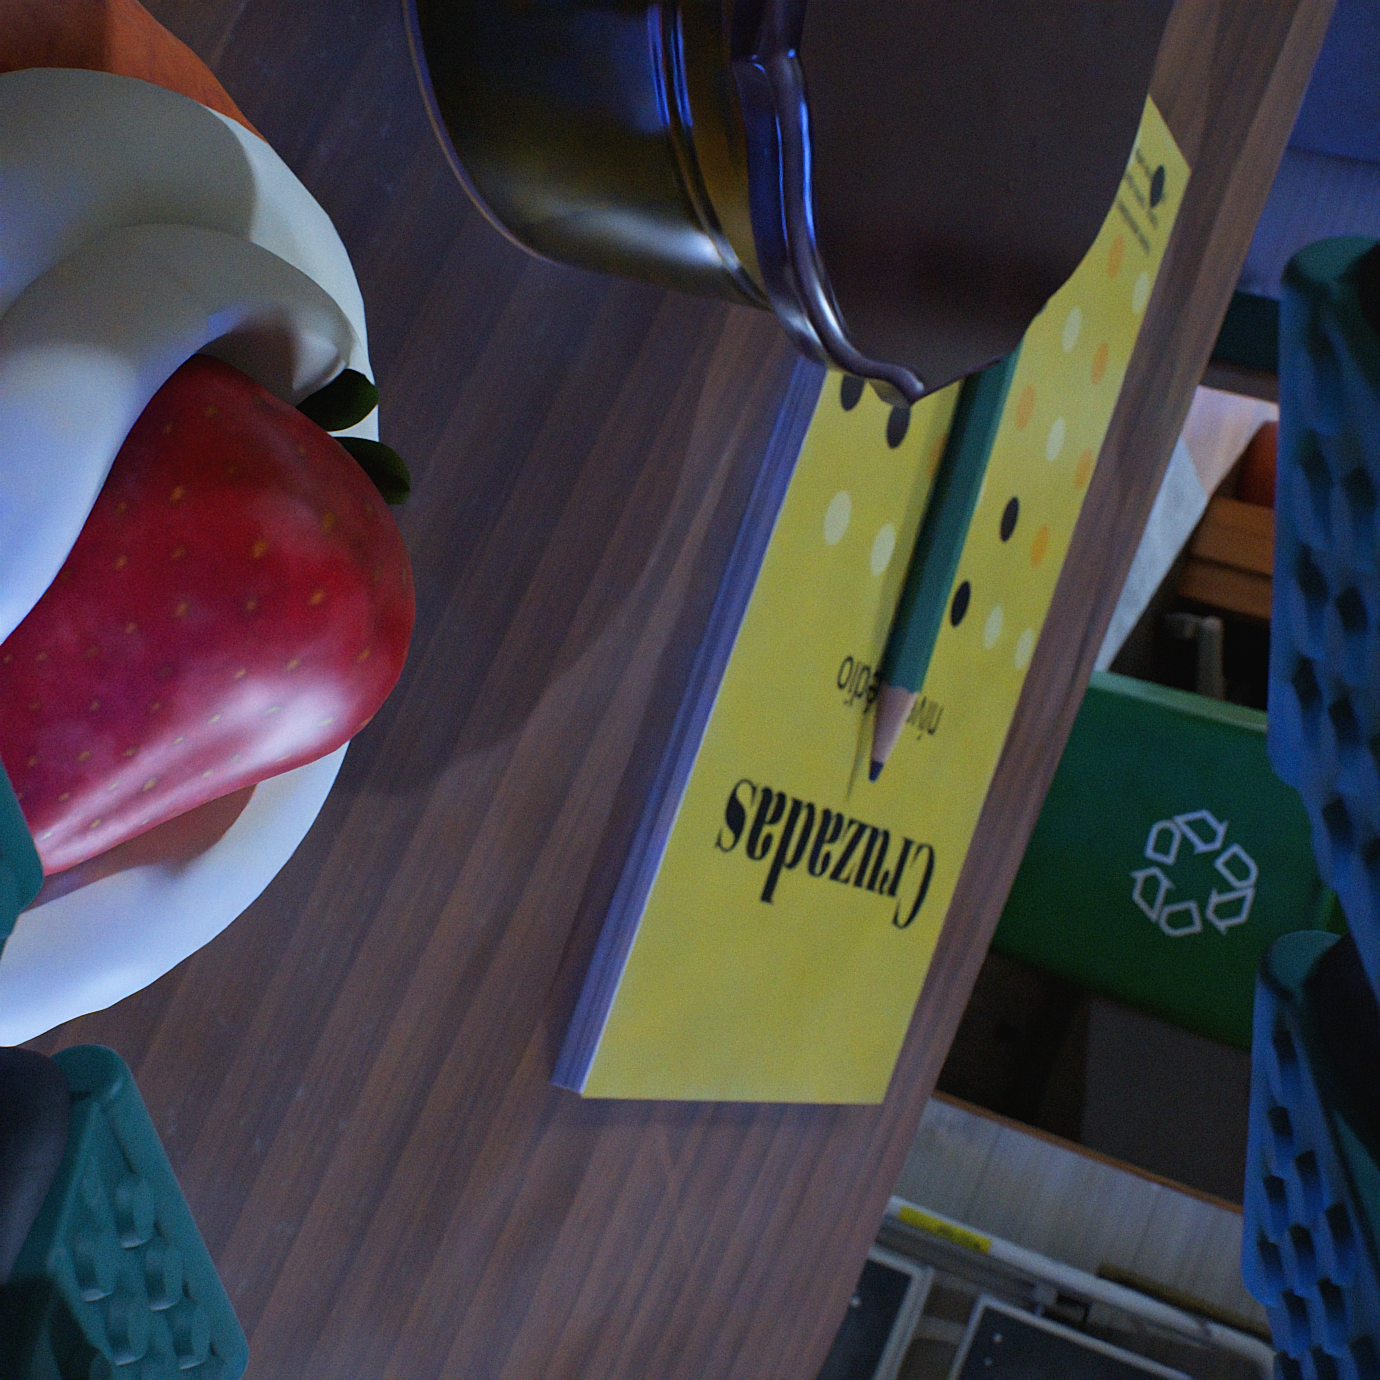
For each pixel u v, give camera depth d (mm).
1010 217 260
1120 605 3126
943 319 250
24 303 114
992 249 258
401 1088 294
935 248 243
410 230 245
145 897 130
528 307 270
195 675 119
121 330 114
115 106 120
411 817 278
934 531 380
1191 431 3204
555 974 323
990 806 475
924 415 370
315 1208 283
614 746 320
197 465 118
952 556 380
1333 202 2292
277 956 261
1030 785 496
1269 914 2429
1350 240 67
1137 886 2506
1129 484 499
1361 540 62
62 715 117
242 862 137
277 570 119
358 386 133
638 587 313
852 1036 422
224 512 118
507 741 293
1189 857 2476
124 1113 87
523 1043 320
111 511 117
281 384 131
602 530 300
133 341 114
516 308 267
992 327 264
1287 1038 82
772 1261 436
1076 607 490
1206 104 476
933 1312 2073
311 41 222
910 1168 2127
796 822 370
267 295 123
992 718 442
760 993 377
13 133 114
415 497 260
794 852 373
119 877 128
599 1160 353
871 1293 2013
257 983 258
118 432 114
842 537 355
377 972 281
